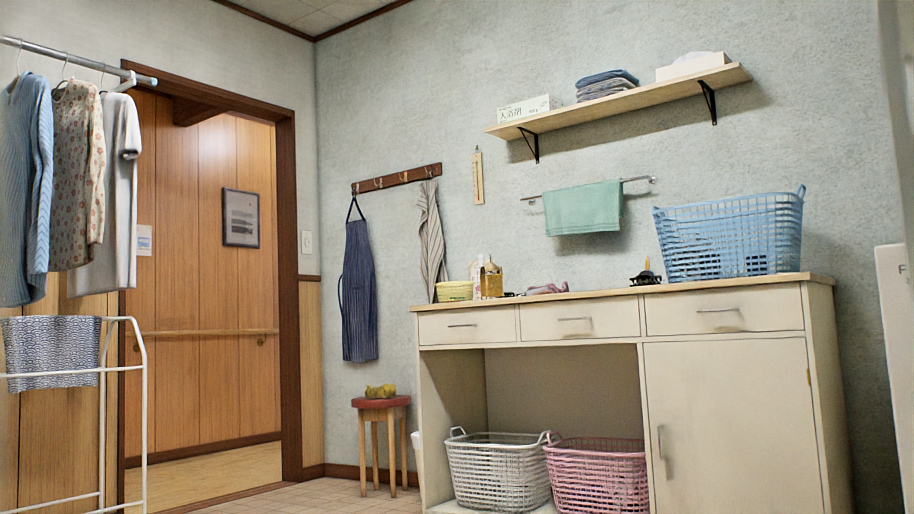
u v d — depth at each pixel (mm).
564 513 2387
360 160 3647
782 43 2422
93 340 2476
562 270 2885
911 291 899
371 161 3597
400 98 3502
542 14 3025
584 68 2884
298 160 3741
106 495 2733
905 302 1648
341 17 3697
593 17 2874
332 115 3801
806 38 2376
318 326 3729
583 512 2385
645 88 2518
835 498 1899
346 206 3688
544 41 3010
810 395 1879
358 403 3112
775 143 2415
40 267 2102
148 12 3109
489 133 2958
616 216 2660
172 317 4528
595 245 2802
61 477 2606
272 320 5183
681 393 2089
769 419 1937
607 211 2681
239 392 4881
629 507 2242
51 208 2413
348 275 3584
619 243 2740
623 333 2213
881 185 2215
